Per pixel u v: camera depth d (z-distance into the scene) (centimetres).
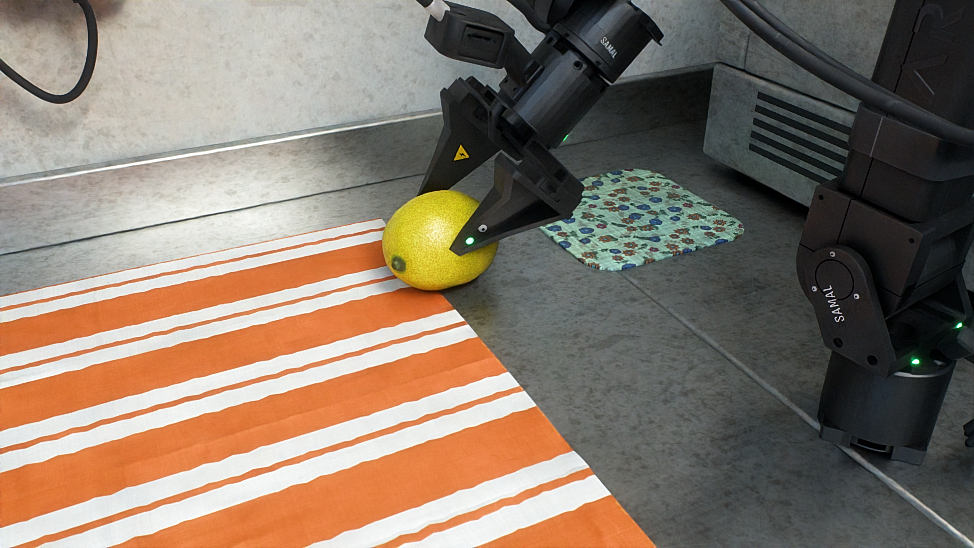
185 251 68.5
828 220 44.0
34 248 69.1
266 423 49.7
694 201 75.8
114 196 69.8
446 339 57.1
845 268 42.9
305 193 77.4
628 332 58.0
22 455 47.5
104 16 65.4
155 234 71.2
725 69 77.1
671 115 92.7
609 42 55.3
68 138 68.1
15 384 53.2
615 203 75.6
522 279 64.3
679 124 93.8
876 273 42.6
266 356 55.6
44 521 43.3
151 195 71.2
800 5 67.6
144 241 70.1
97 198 69.3
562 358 55.4
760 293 62.4
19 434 49.1
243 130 74.2
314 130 75.7
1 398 52.0
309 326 58.7
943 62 37.3
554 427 49.4
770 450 47.6
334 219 73.5
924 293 43.9
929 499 44.4
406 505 44.0
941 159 38.7
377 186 79.6
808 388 52.5
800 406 51.0
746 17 32.8
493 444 48.0
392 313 60.0
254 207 75.7
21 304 61.5
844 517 43.3
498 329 58.4
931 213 40.7
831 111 67.2
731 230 70.8
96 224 70.2
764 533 42.3
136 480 45.7
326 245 69.1
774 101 72.3
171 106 70.6
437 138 80.9
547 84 56.1
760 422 49.7
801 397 51.7
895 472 46.1
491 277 64.6
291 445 48.1
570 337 57.5
